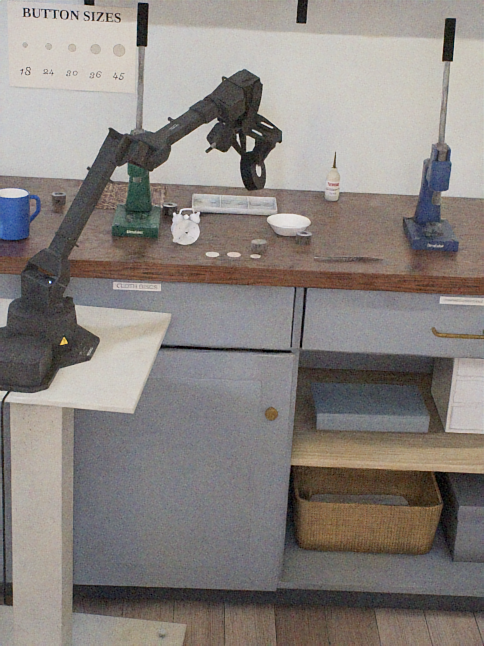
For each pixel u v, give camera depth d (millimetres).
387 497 3208
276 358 2679
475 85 3019
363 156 3084
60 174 3091
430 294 2627
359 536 3033
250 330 2654
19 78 2992
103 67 2984
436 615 3010
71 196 2950
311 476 3240
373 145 3073
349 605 3019
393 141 3070
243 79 2471
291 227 2812
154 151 2360
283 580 2936
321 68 2996
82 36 2955
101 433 2742
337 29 2961
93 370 2272
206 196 2978
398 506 2993
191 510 2823
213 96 2440
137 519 2830
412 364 3278
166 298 2622
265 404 2723
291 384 2704
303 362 3271
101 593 2995
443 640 2924
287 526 3151
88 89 3004
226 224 2823
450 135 3066
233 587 2910
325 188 3028
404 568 3010
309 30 2961
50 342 2246
